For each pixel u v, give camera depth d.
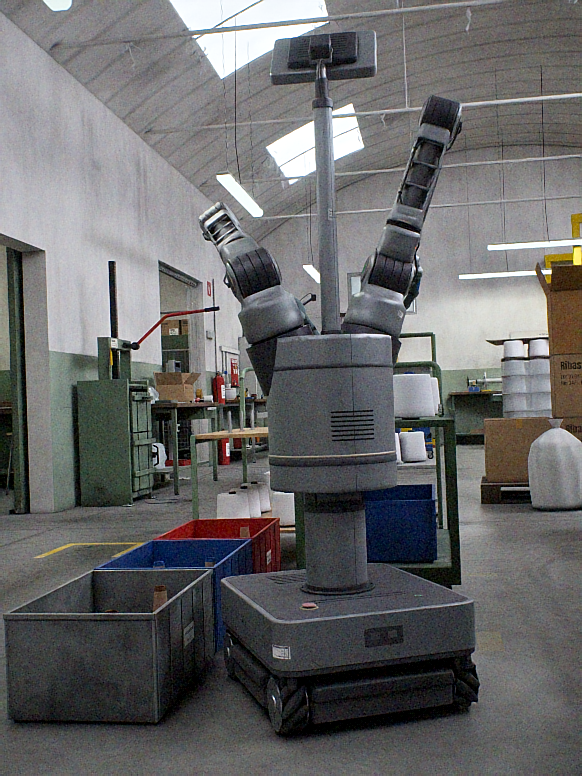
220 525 4.125
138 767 1.994
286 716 2.101
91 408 7.571
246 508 4.435
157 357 10.062
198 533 4.140
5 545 5.495
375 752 2.028
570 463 6.109
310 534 2.430
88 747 2.124
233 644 2.607
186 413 9.378
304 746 2.080
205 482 9.619
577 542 4.803
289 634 2.106
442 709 2.293
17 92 6.833
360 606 2.236
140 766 1.999
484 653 2.782
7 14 6.685
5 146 6.599
